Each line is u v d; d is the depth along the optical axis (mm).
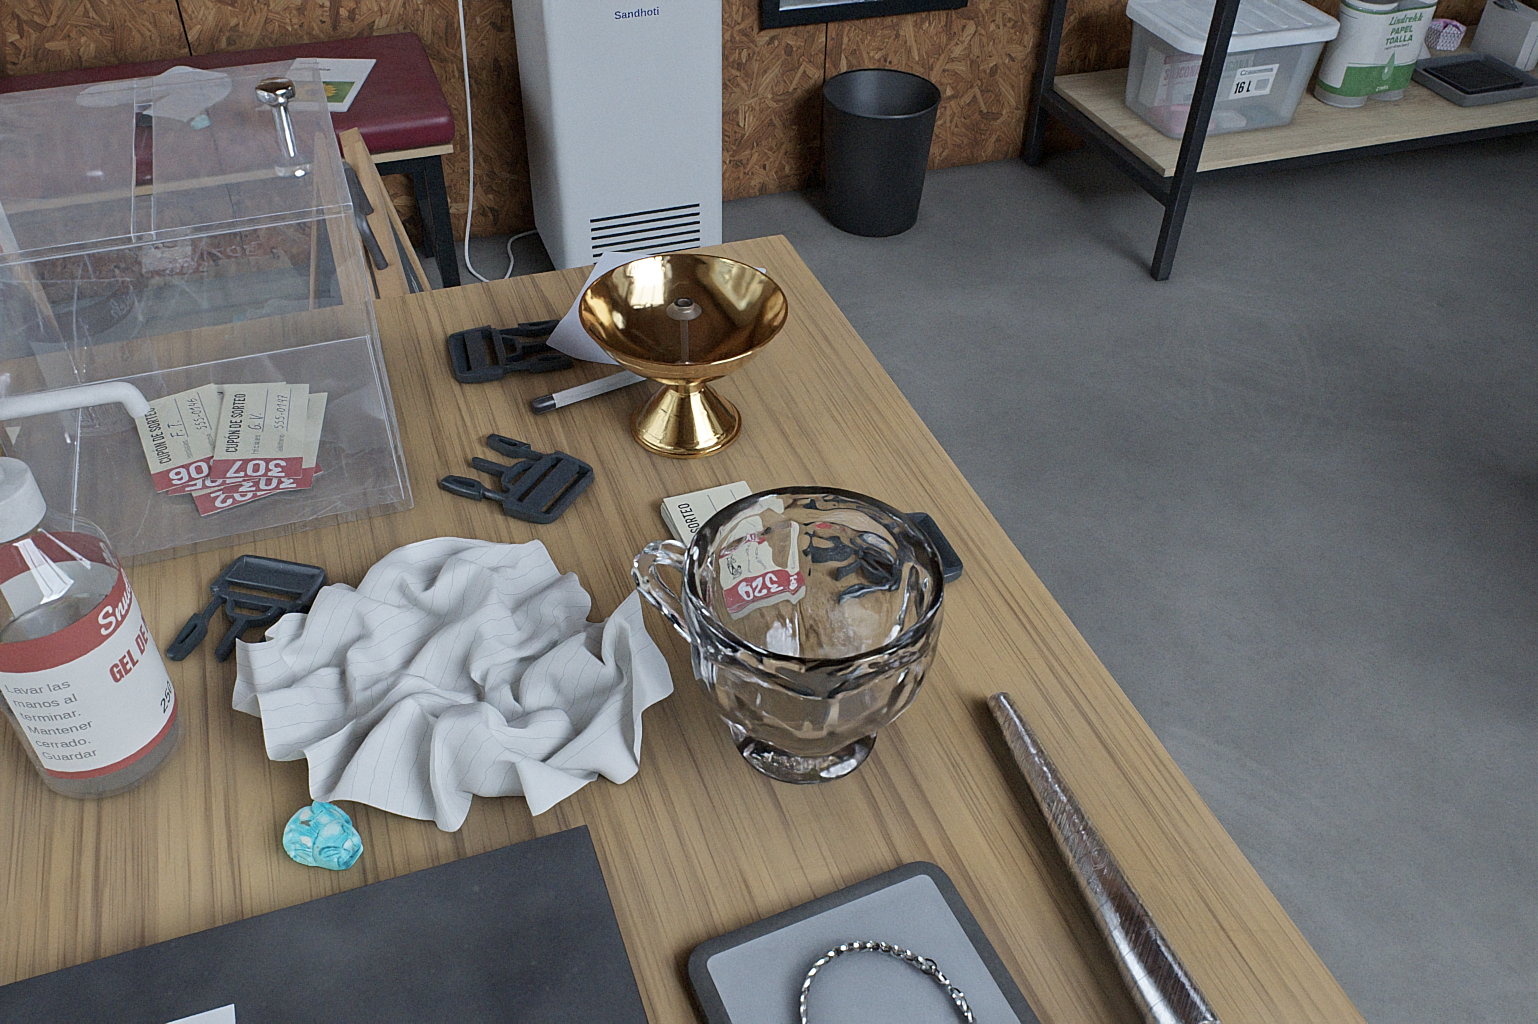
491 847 514
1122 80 2885
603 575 633
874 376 767
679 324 714
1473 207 2903
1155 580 1948
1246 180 2969
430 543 617
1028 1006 461
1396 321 2525
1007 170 2972
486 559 610
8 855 504
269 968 454
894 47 2729
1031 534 2020
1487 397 2337
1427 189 2964
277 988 448
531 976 455
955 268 2630
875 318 2479
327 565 633
